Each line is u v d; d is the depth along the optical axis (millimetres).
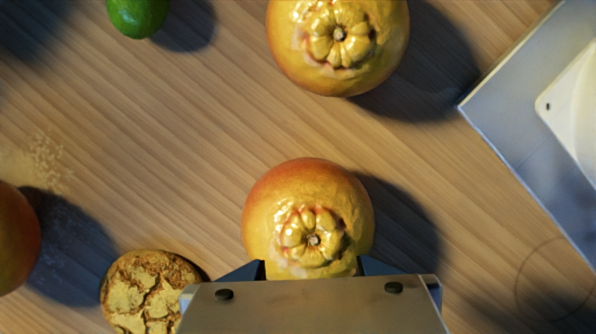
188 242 364
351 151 354
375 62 274
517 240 379
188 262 368
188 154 348
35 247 319
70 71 328
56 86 330
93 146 343
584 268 390
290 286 182
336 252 292
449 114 351
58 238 358
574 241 368
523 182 354
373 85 291
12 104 331
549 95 333
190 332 151
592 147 315
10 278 303
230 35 330
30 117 334
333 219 290
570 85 332
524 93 337
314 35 262
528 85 335
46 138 339
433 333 144
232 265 371
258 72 337
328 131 350
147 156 347
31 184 346
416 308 160
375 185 361
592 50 326
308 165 308
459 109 338
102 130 340
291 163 314
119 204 354
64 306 373
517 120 341
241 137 347
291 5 267
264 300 171
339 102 345
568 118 338
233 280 217
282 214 292
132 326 363
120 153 345
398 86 344
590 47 325
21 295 369
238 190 357
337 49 265
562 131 340
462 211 370
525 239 379
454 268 382
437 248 377
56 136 339
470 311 393
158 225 360
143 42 327
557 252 384
